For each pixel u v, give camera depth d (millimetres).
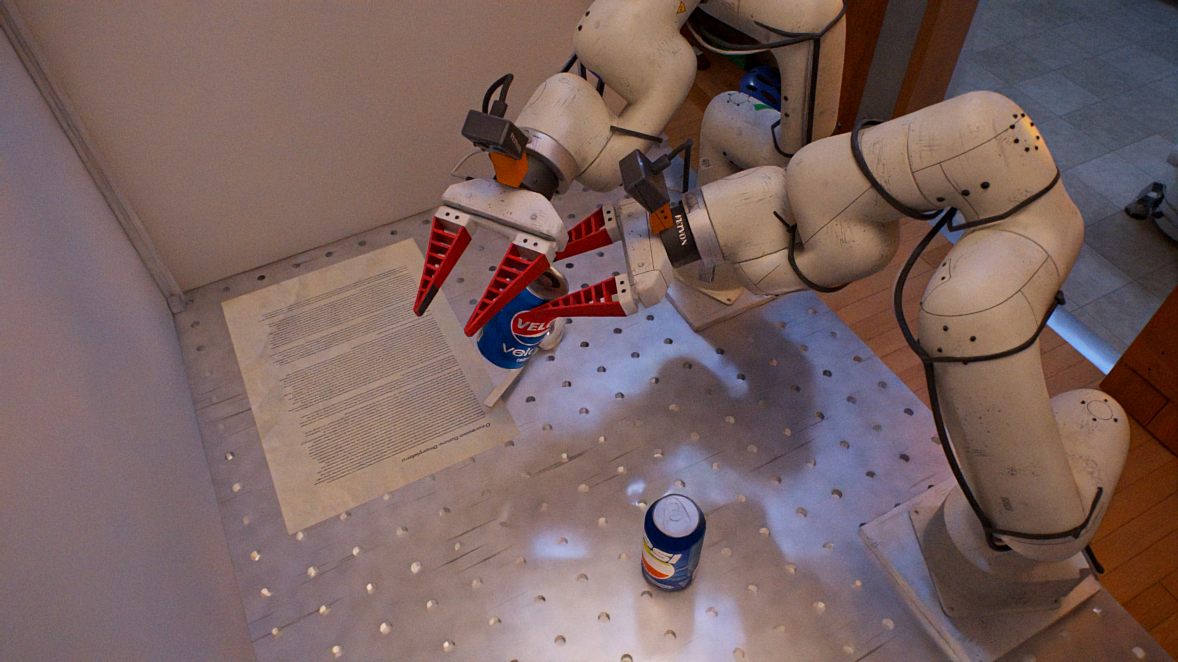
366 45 1044
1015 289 527
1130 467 1844
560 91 745
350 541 904
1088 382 2008
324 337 1106
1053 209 563
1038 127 2732
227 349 1094
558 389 1043
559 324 1104
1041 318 538
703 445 984
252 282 1179
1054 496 574
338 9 994
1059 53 3053
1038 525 593
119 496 611
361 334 1109
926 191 591
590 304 761
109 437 644
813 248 682
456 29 1090
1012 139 549
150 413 800
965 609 826
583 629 836
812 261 688
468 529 913
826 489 942
